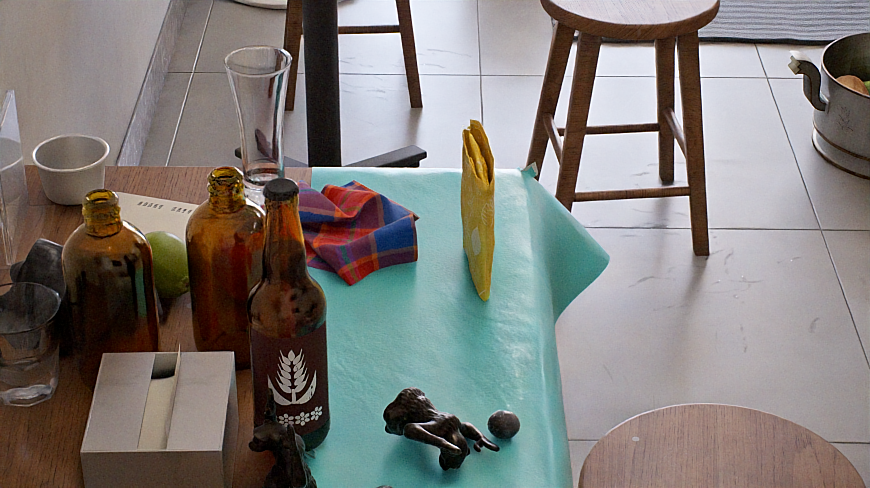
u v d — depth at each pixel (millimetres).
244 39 3655
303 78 3500
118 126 3014
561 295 1828
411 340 1552
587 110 2790
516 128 3324
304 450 1341
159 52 3414
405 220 1647
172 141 3268
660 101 3033
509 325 1568
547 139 3059
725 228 3015
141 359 1400
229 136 3287
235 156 3220
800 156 3238
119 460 1303
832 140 3188
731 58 3596
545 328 1581
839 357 2687
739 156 3236
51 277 1544
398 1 3294
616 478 1744
